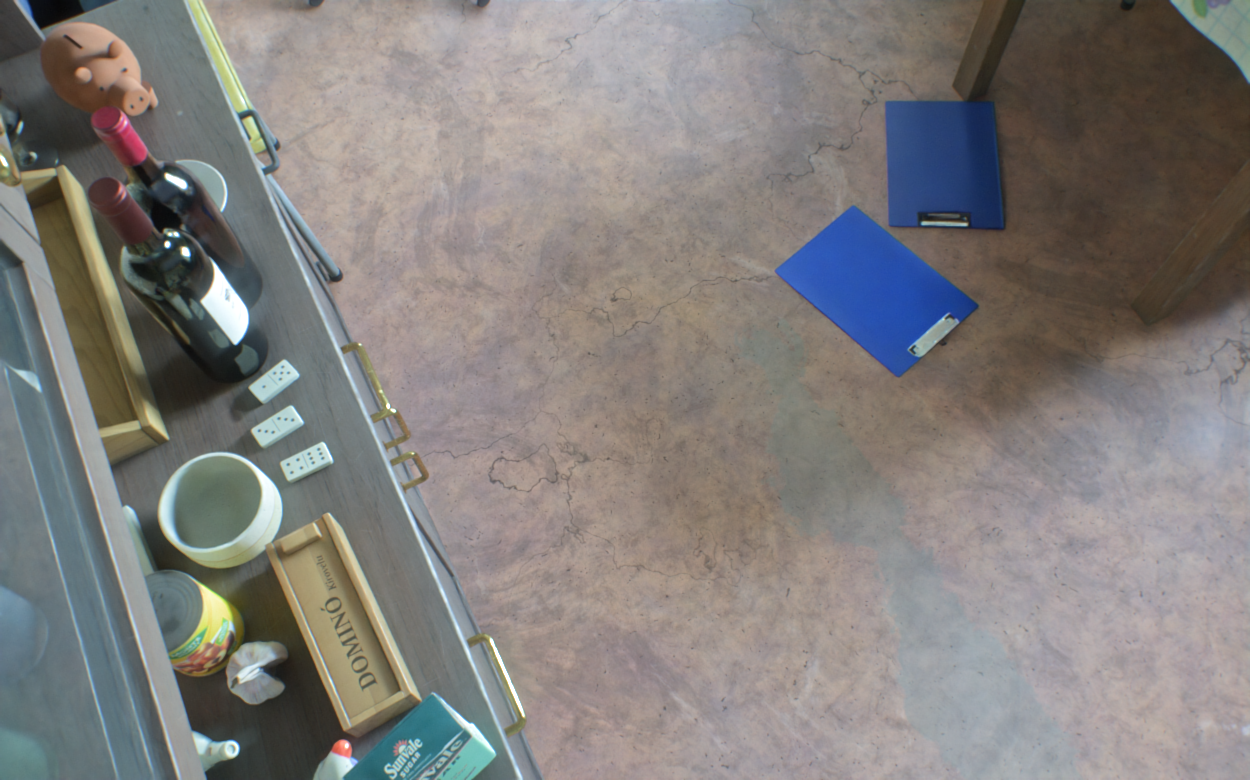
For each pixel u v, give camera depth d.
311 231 2.233
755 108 2.311
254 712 0.991
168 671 0.695
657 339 2.091
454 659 1.002
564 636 1.857
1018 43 2.348
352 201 2.260
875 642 1.829
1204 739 1.740
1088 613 1.832
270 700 0.995
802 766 1.753
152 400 1.115
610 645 1.848
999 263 2.123
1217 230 1.774
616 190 2.242
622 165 2.267
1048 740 1.751
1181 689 1.774
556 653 1.846
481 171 2.277
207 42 1.866
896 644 1.826
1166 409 1.979
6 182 0.731
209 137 1.270
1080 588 1.851
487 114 2.339
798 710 1.789
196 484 1.065
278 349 1.148
